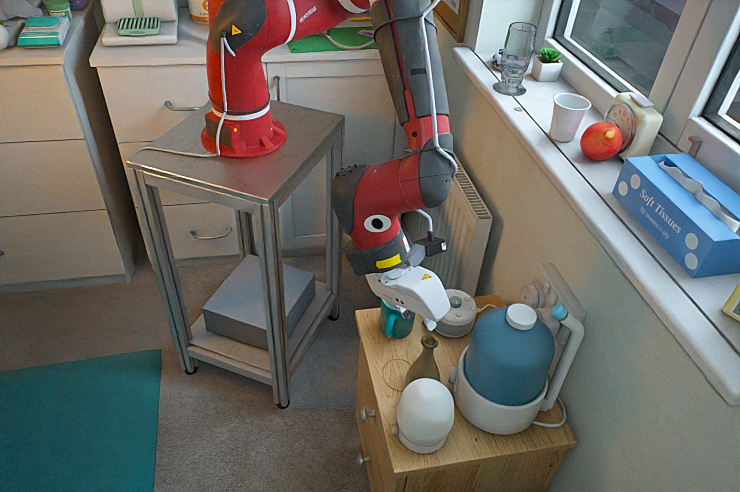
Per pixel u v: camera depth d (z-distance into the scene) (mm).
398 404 1017
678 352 808
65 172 1738
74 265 1966
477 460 1034
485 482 1127
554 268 1123
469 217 1368
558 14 1360
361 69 1768
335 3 1174
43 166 1712
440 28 1675
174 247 2064
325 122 1485
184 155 1325
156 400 1707
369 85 1816
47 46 1542
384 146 1975
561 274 1109
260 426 1667
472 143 1506
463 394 1060
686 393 800
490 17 1386
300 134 1429
